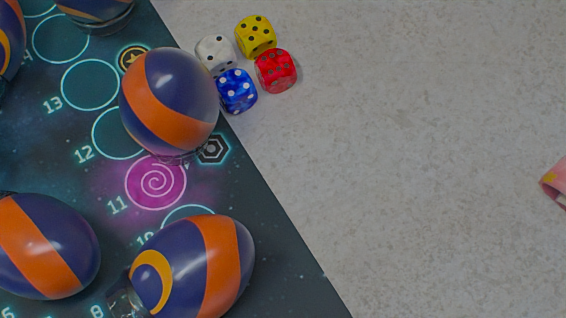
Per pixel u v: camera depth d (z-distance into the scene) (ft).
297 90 1.749
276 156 1.702
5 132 1.722
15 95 1.749
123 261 1.630
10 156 1.705
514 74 1.753
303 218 1.659
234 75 1.702
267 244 1.636
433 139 1.709
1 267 1.506
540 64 1.759
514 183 1.675
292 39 1.788
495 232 1.643
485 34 1.784
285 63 1.709
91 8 1.677
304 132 1.718
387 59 1.769
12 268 1.499
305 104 1.738
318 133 1.717
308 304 1.597
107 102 1.740
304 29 1.795
